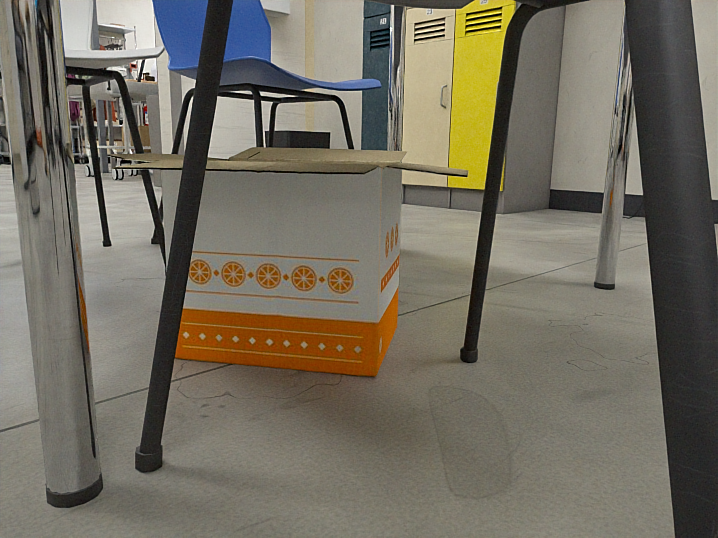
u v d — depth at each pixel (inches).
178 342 29.03
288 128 158.33
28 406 23.75
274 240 26.96
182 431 21.88
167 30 59.43
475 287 27.83
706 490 5.77
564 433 22.24
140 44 360.63
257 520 16.72
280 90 57.01
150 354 29.93
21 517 16.68
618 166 43.99
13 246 60.90
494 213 26.15
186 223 16.84
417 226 82.69
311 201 26.15
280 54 152.58
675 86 6.08
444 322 36.43
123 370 27.74
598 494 18.29
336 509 17.30
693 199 5.96
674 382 6.00
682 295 5.95
